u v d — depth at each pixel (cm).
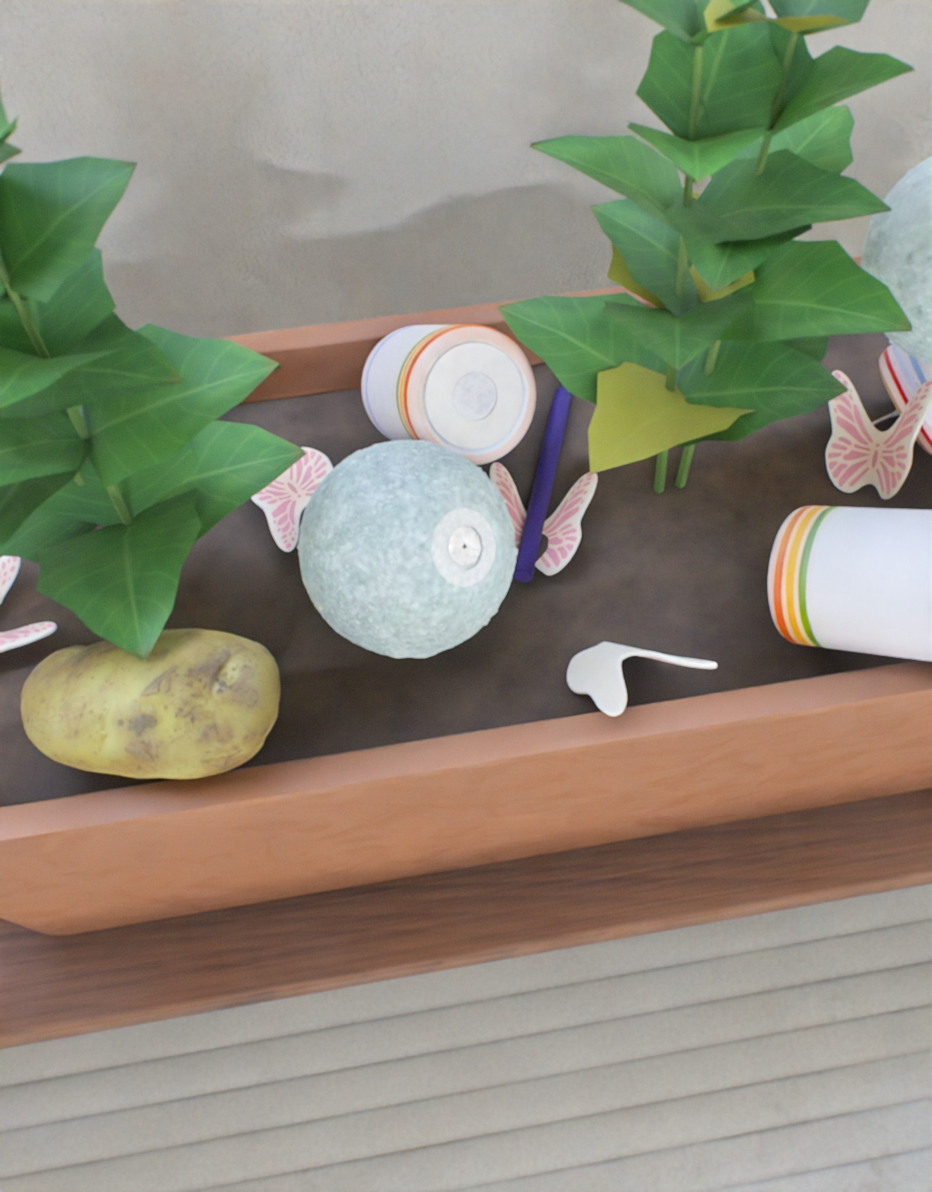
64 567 35.9
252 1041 67.3
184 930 50.5
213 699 33.4
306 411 48.3
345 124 60.1
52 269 27.6
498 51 58.1
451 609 36.4
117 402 34.0
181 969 49.5
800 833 52.7
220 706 33.5
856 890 51.5
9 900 43.4
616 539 44.1
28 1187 63.0
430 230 67.0
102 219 27.6
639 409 39.1
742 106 31.6
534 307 41.3
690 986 68.7
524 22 57.0
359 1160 63.6
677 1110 64.8
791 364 39.5
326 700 40.3
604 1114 64.7
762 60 31.3
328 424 47.7
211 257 65.9
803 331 34.4
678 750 41.0
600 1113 64.8
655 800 46.7
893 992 68.4
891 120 66.0
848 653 41.0
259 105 58.3
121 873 42.8
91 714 33.9
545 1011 68.0
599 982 69.0
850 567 36.4
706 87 31.8
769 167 33.8
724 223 33.5
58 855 39.4
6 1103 65.5
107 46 54.3
